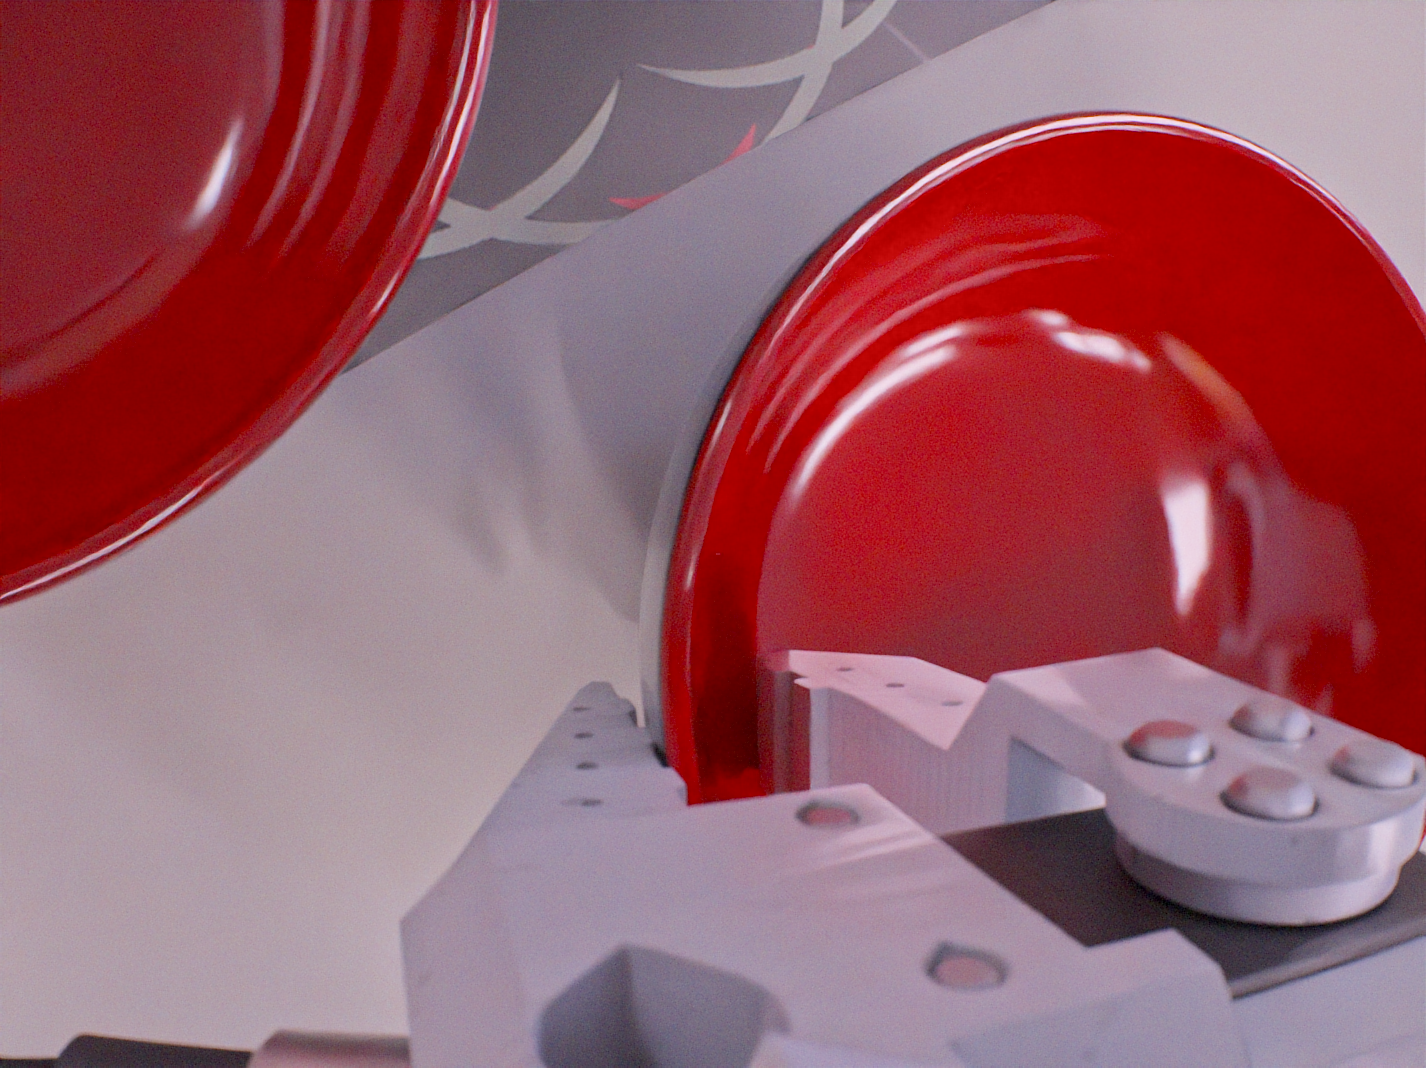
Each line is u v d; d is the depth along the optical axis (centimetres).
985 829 8.5
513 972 6.1
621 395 16.2
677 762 11.1
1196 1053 5.6
